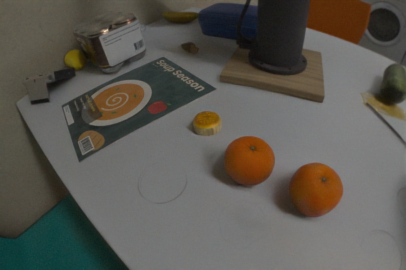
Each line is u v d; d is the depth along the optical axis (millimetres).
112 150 340
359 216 207
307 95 329
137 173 304
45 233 583
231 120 334
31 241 565
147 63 494
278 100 346
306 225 218
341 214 215
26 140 650
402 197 202
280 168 268
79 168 330
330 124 296
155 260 228
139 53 500
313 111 318
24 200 753
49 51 552
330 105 320
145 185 290
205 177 281
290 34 305
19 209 752
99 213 276
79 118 407
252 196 253
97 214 275
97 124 383
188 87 400
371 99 313
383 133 266
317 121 304
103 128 372
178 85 410
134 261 231
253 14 442
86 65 576
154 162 310
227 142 309
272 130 308
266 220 232
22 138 635
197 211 255
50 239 571
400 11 1023
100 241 548
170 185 283
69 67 540
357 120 291
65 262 524
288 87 338
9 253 494
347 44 453
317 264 191
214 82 404
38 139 402
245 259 212
